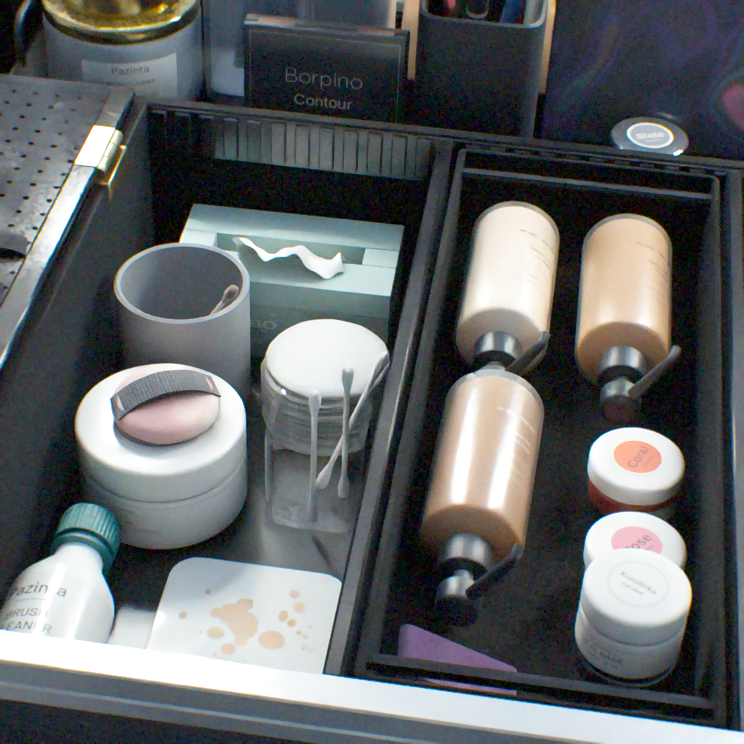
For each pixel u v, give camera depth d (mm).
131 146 810
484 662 625
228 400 744
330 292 808
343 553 741
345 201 850
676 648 598
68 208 743
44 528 739
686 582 596
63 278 722
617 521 661
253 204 859
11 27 931
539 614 656
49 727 580
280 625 703
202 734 571
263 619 706
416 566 673
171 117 832
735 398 679
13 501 689
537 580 669
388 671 578
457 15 824
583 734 544
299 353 784
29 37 958
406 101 899
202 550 740
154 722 570
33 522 721
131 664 560
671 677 605
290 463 783
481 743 550
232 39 934
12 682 566
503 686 574
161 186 860
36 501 722
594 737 544
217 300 811
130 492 716
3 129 789
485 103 834
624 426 740
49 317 708
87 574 675
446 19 810
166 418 716
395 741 555
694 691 628
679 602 588
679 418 745
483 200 829
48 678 561
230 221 846
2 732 586
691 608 661
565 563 677
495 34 810
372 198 846
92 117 800
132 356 774
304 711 552
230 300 804
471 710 550
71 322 742
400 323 708
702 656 618
